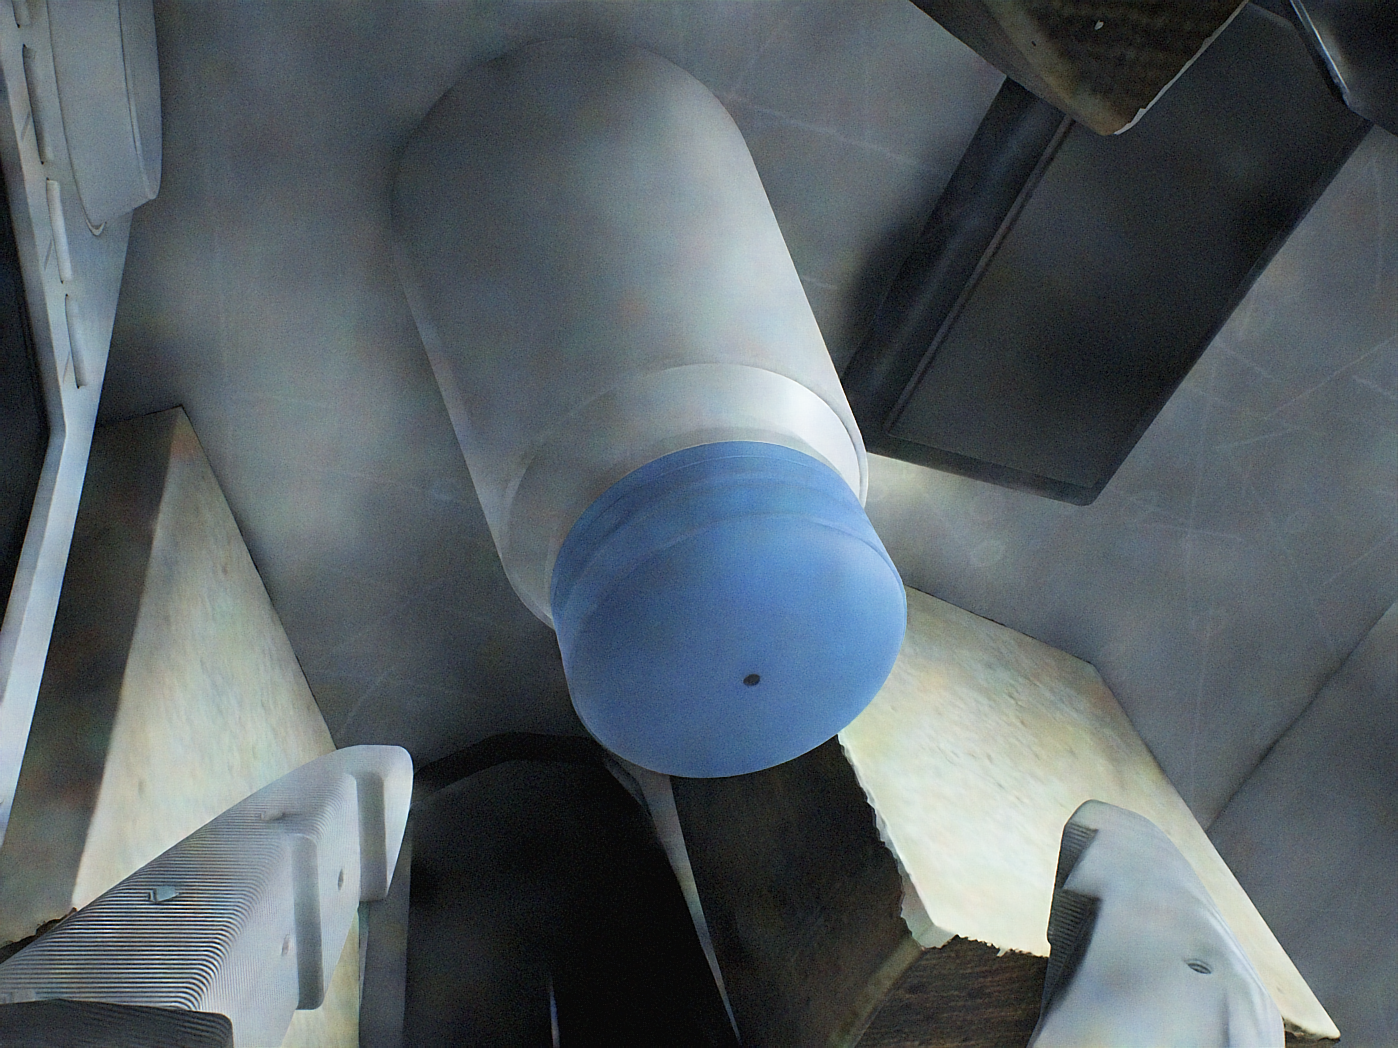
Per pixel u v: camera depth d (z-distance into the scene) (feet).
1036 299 0.768
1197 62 0.701
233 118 0.649
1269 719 1.171
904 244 0.781
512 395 0.504
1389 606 1.109
